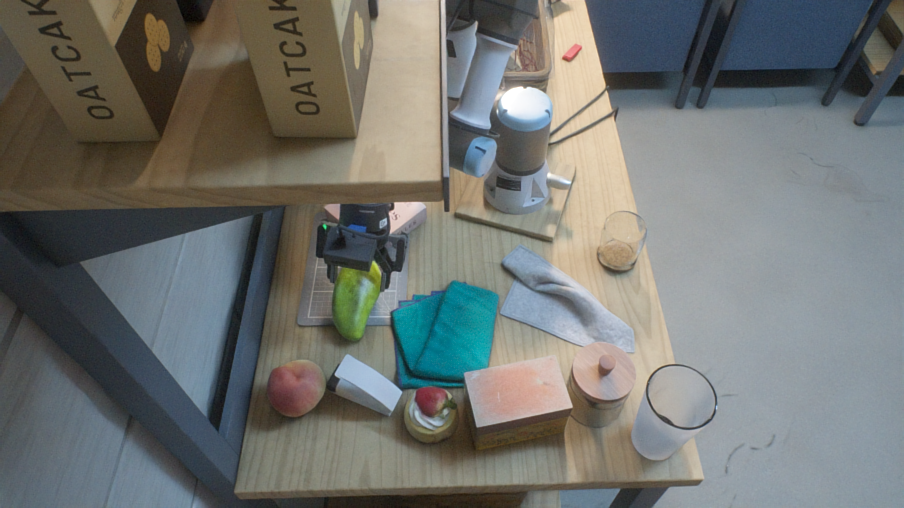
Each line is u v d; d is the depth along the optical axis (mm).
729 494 1757
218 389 987
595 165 1261
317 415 955
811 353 2013
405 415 920
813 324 2075
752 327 2069
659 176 2469
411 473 903
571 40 1505
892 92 2759
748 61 2551
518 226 1152
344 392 952
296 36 358
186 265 876
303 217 1185
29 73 462
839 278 2182
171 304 827
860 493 1757
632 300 1074
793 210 2364
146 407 678
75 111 396
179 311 850
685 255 2243
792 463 1807
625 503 1056
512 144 1062
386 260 1029
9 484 519
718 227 2317
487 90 906
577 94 1389
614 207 1196
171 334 825
